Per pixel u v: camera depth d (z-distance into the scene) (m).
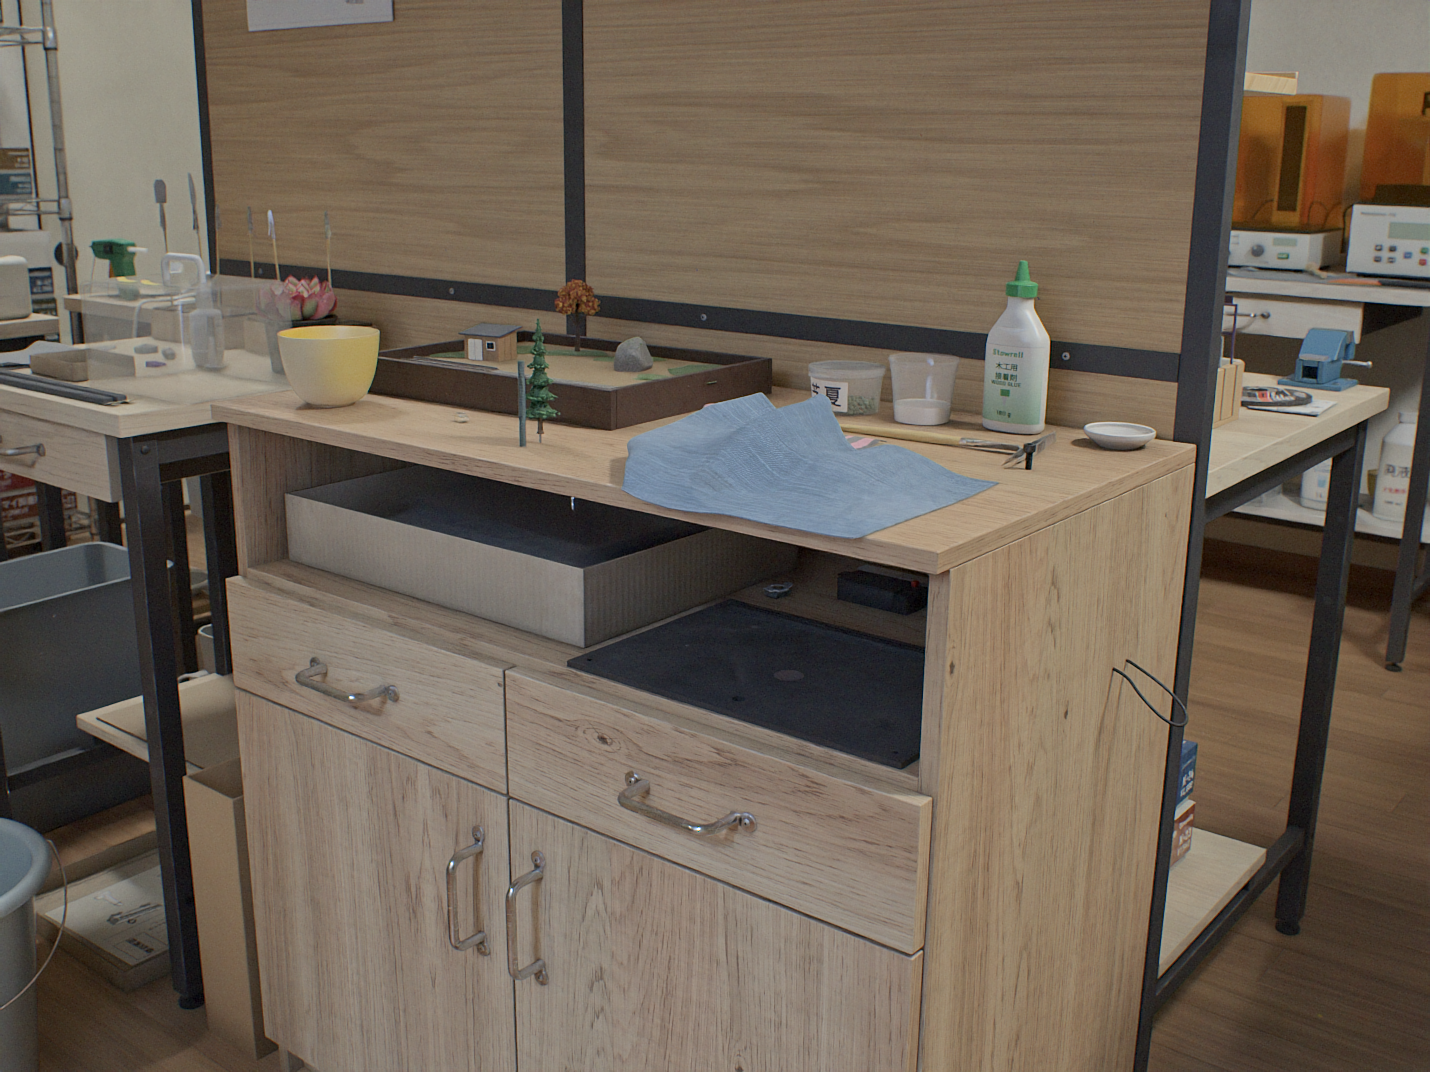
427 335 1.870
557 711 1.183
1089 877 1.237
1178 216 1.239
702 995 1.144
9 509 3.295
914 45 1.362
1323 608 1.799
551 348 1.613
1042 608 1.067
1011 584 1.020
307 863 1.464
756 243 1.520
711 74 1.513
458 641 1.273
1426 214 2.848
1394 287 2.724
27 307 2.273
